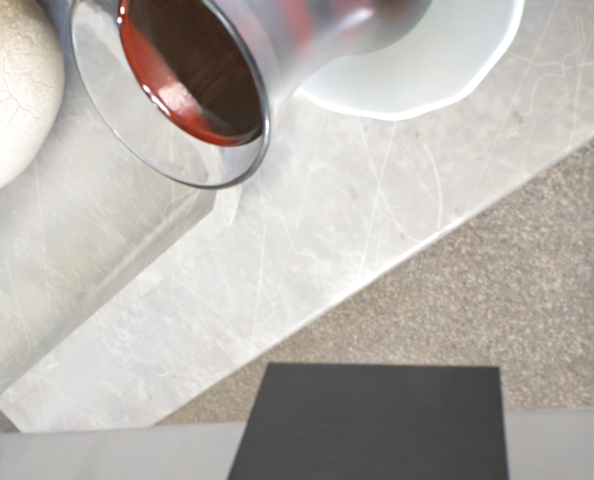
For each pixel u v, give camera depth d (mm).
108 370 514
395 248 337
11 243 493
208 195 372
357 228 342
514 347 1659
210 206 358
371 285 1778
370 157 319
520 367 1679
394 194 323
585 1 247
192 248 371
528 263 1535
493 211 1515
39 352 529
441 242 1616
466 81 260
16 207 469
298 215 356
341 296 369
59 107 386
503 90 276
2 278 521
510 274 1569
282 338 408
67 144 413
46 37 352
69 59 379
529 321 1605
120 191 411
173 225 397
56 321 512
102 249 446
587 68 257
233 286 406
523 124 278
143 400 511
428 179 311
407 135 305
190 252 373
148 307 454
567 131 271
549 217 1460
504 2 242
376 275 351
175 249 377
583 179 1387
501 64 271
